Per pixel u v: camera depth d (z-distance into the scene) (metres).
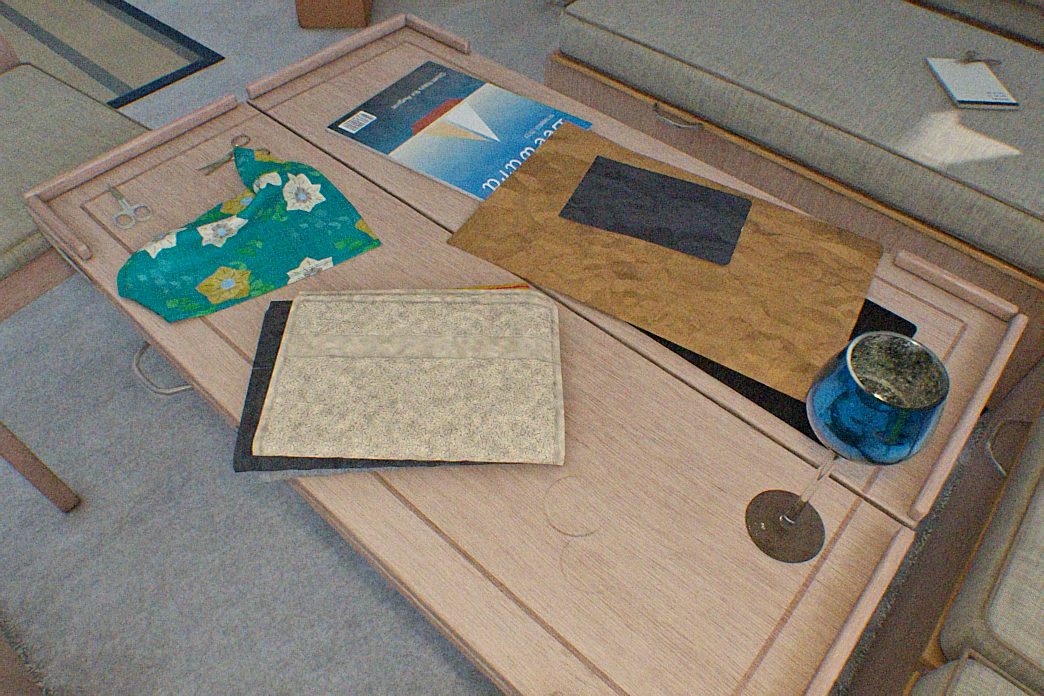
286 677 0.970
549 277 0.738
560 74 1.421
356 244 0.767
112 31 2.123
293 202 0.802
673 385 0.655
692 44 1.224
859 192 1.130
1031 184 0.991
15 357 1.318
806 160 1.149
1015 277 1.026
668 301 0.716
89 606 1.024
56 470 1.167
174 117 1.833
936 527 1.039
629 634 0.511
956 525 0.931
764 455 0.609
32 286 0.896
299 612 1.028
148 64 1.996
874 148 1.061
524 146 0.879
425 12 2.223
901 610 0.912
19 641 0.988
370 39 1.046
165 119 1.827
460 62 1.018
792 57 1.204
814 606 0.525
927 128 1.073
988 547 0.685
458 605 0.522
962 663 0.578
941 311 0.721
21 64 1.111
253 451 0.570
